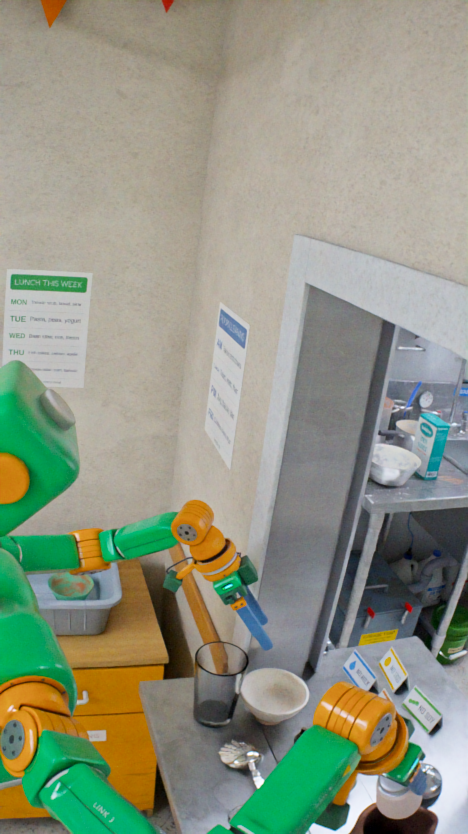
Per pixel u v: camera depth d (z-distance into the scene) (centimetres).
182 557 160.7
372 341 96.5
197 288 154.1
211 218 143.3
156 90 137.6
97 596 161.1
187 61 136.7
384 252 71.5
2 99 128.3
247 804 41.6
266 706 108.8
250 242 116.9
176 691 112.8
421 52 61.3
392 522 297.7
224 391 131.0
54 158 137.3
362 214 76.3
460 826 85.1
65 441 57.7
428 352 268.3
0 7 119.5
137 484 174.2
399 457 224.9
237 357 123.2
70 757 49.2
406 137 65.8
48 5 119.9
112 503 174.2
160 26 131.5
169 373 165.1
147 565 184.9
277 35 103.2
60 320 152.1
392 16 66.2
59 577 160.9
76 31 126.8
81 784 46.8
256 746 100.9
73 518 172.6
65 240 145.4
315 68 88.2
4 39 122.8
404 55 64.6
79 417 162.6
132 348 160.0
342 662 125.8
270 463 102.0
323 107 86.1
